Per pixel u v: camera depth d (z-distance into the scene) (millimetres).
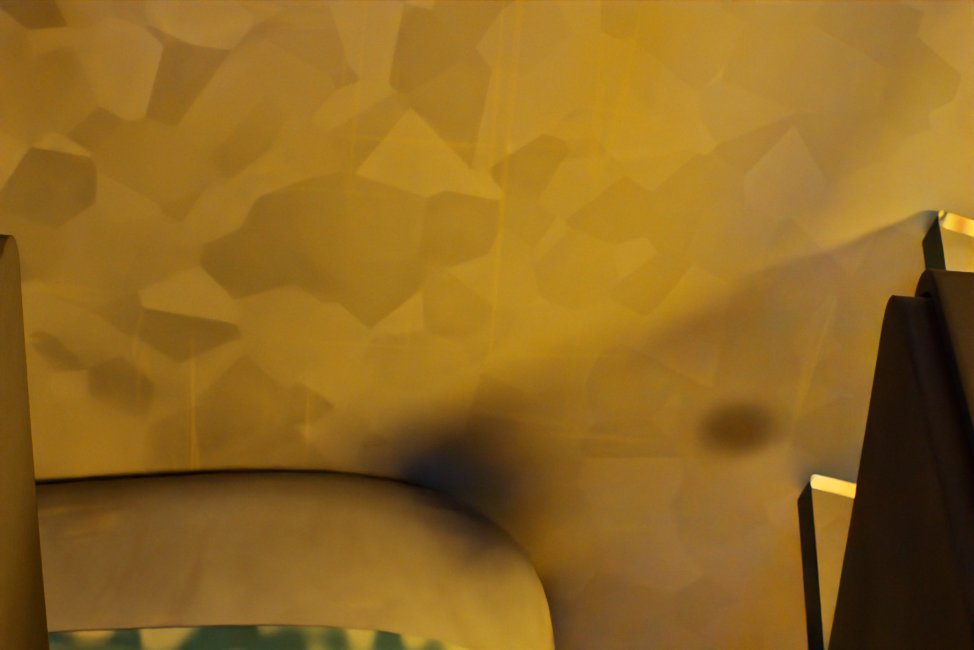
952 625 93
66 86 201
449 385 233
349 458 243
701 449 241
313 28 196
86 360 231
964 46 195
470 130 205
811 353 228
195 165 209
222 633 228
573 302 223
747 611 265
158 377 233
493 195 211
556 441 240
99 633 230
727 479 245
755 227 214
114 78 200
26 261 219
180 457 243
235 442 241
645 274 219
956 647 92
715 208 212
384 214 214
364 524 236
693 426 238
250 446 242
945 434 100
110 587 233
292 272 220
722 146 206
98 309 225
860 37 195
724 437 238
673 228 214
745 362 229
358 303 223
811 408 235
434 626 231
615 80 200
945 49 196
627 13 194
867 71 198
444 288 222
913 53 196
